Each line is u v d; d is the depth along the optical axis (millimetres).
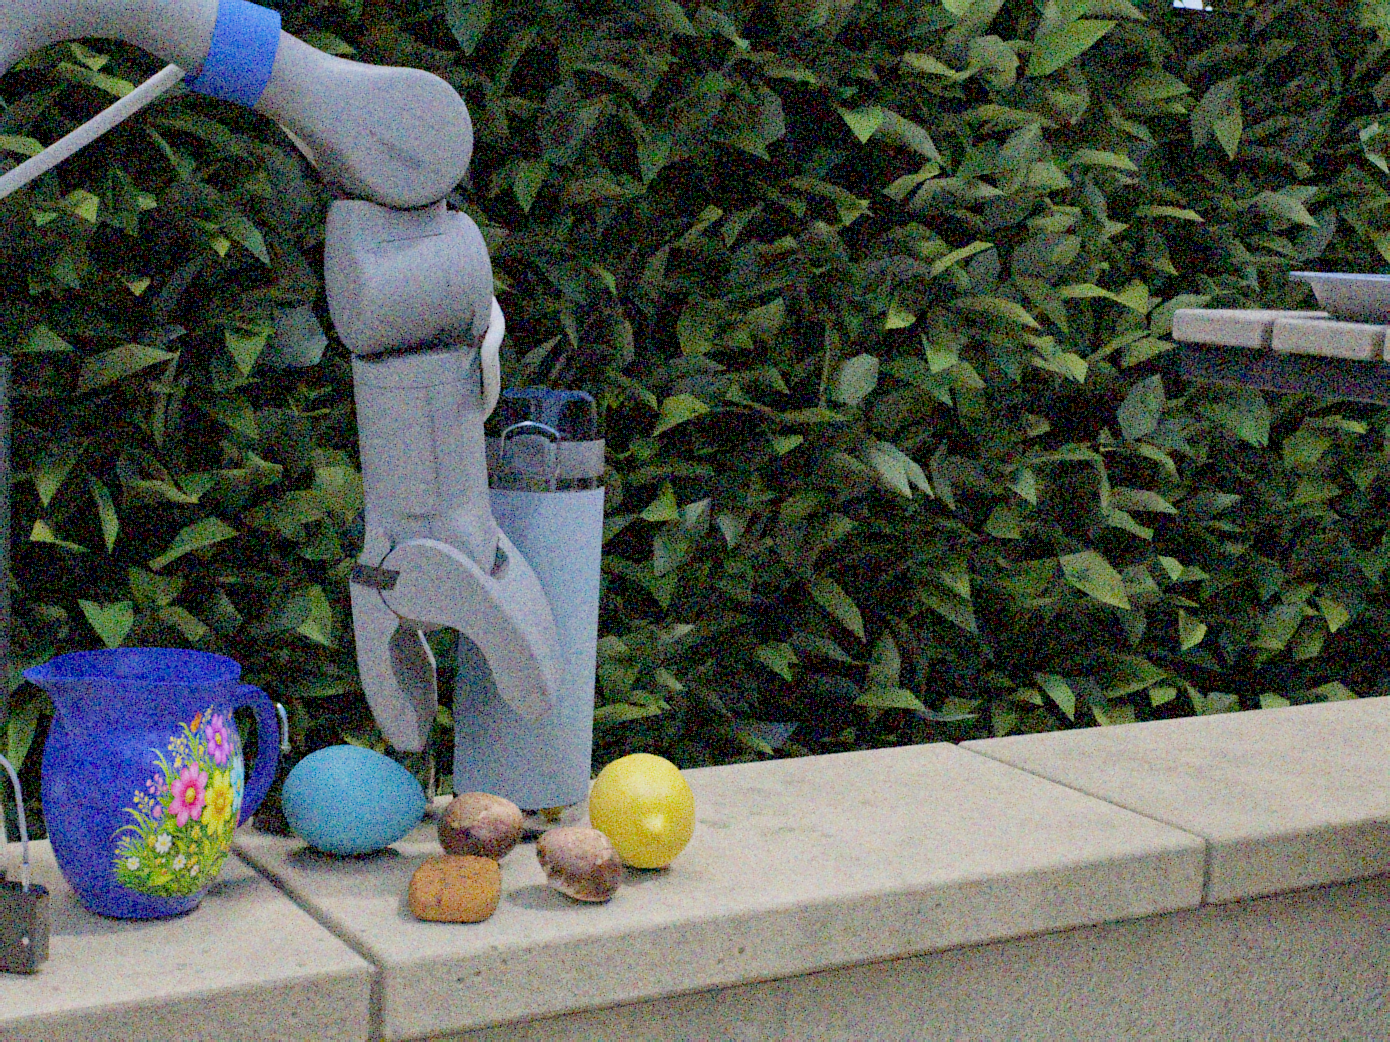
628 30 1581
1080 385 1879
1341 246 1982
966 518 1872
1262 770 1525
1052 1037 1341
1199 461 1939
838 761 1488
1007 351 1732
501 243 1614
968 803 1398
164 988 1013
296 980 1042
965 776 1465
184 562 1601
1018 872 1269
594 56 1575
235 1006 1027
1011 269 1805
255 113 1515
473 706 1262
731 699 1758
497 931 1111
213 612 1486
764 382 1663
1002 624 1998
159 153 1470
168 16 1035
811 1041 1245
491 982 1097
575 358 1662
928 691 1976
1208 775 1503
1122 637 2089
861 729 1943
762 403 1842
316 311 1627
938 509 1842
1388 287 1041
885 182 1876
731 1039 1216
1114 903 1311
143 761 1071
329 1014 1053
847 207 1659
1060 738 1590
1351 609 2060
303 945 1079
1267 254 1925
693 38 1611
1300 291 1985
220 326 1488
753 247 1643
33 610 1412
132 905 1092
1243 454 2012
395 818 1206
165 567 1594
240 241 1477
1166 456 1889
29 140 1323
